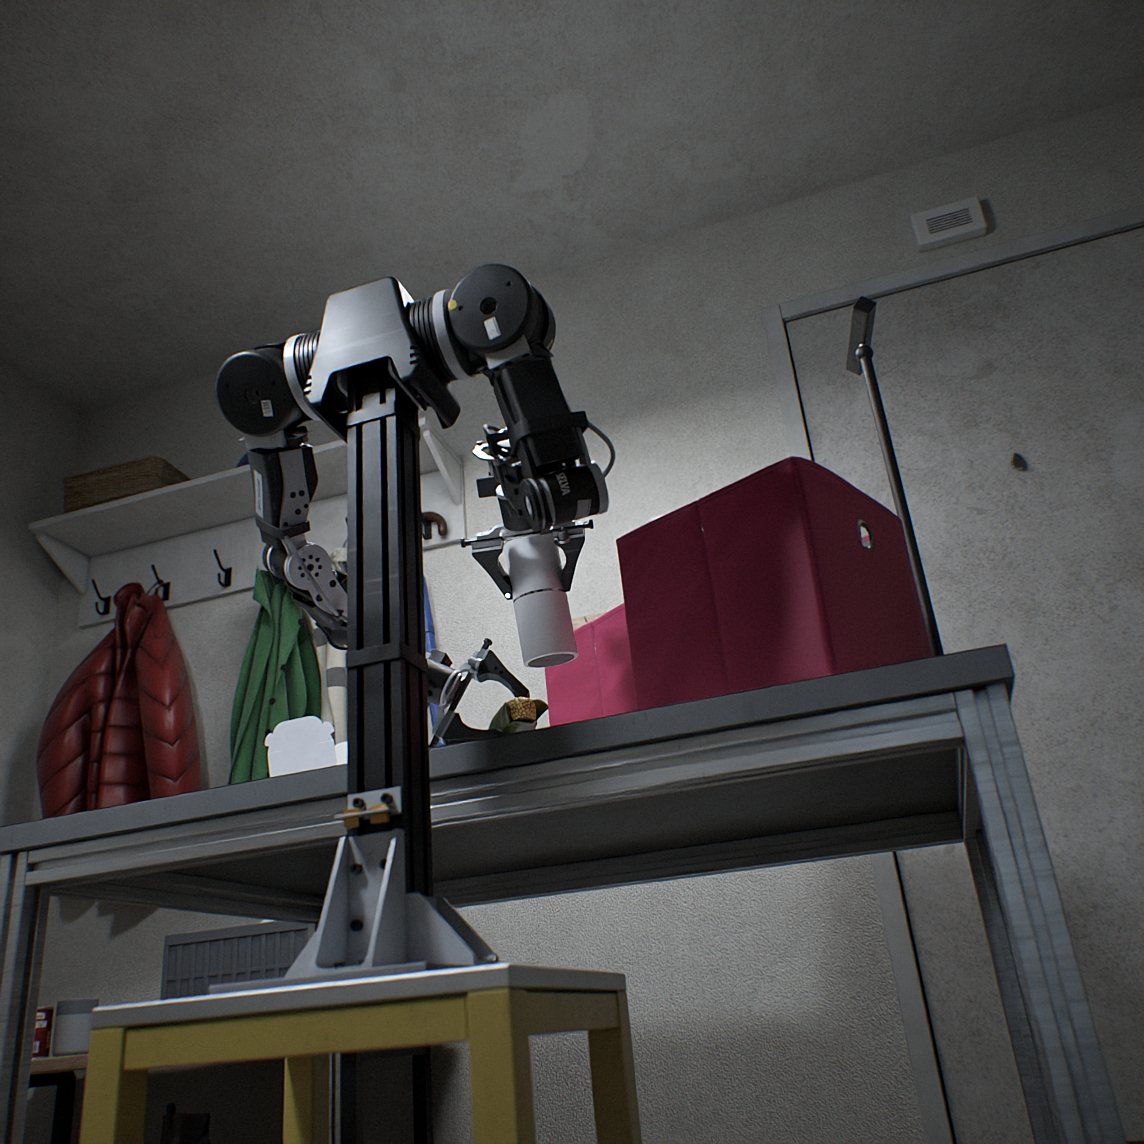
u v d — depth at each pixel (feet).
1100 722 6.651
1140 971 6.103
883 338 8.146
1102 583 6.951
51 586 10.012
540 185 8.506
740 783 4.171
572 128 7.994
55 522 9.346
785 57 7.555
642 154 8.289
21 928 4.134
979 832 5.127
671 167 8.440
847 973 6.608
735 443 8.238
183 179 8.149
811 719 3.284
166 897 4.945
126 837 4.089
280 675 8.248
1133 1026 6.019
